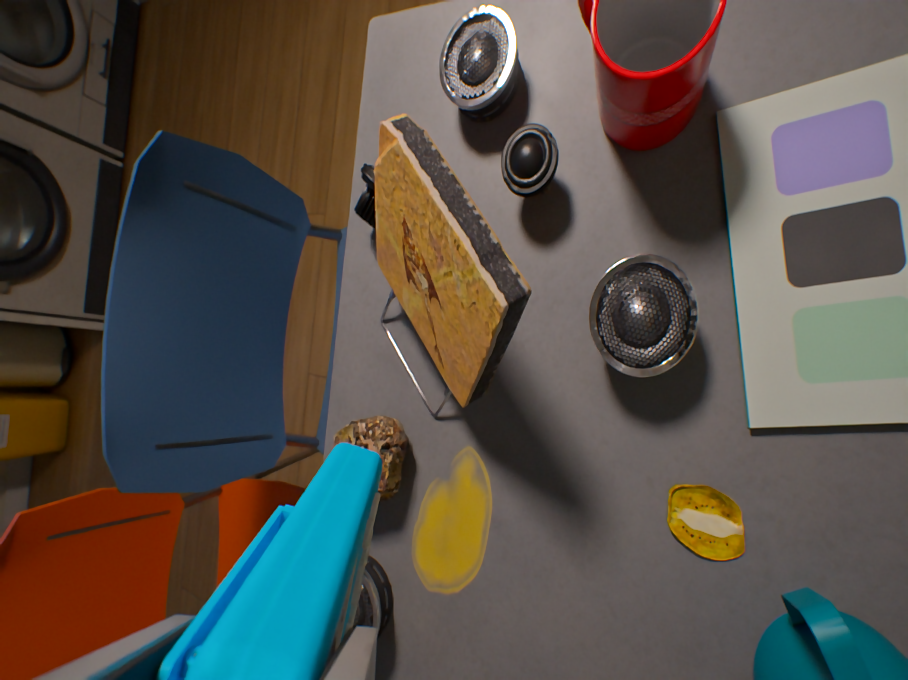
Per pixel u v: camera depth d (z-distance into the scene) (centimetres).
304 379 144.7
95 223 186.7
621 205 35.7
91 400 198.6
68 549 70.2
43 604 68.6
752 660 30.5
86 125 180.1
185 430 60.5
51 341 200.8
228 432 65.9
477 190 41.3
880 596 27.8
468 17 38.6
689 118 32.9
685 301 30.5
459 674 39.7
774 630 28.8
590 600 35.3
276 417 73.2
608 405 35.4
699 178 33.4
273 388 73.2
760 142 31.3
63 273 177.6
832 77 29.7
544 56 39.2
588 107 37.3
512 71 37.6
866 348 28.3
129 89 194.0
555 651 36.2
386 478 39.7
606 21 30.9
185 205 58.0
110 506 73.9
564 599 36.1
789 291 30.2
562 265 37.6
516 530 38.1
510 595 38.1
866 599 28.1
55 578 69.4
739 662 30.8
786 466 30.2
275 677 7.5
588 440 35.9
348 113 142.2
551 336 37.7
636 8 32.0
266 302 71.0
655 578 33.3
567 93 38.1
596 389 35.9
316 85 148.8
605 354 32.3
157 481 56.8
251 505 90.2
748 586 30.8
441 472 41.5
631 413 34.6
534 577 37.3
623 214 35.6
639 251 35.0
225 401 65.8
